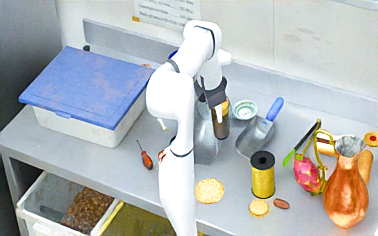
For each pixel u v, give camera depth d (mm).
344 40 2542
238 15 2716
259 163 2380
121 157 2620
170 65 1867
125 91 2681
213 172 2526
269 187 2401
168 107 1761
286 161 2526
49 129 2764
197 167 2550
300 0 2555
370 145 2543
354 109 2627
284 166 2517
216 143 2627
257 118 2635
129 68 2779
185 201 1882
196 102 2662
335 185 2231
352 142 2226
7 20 2854
